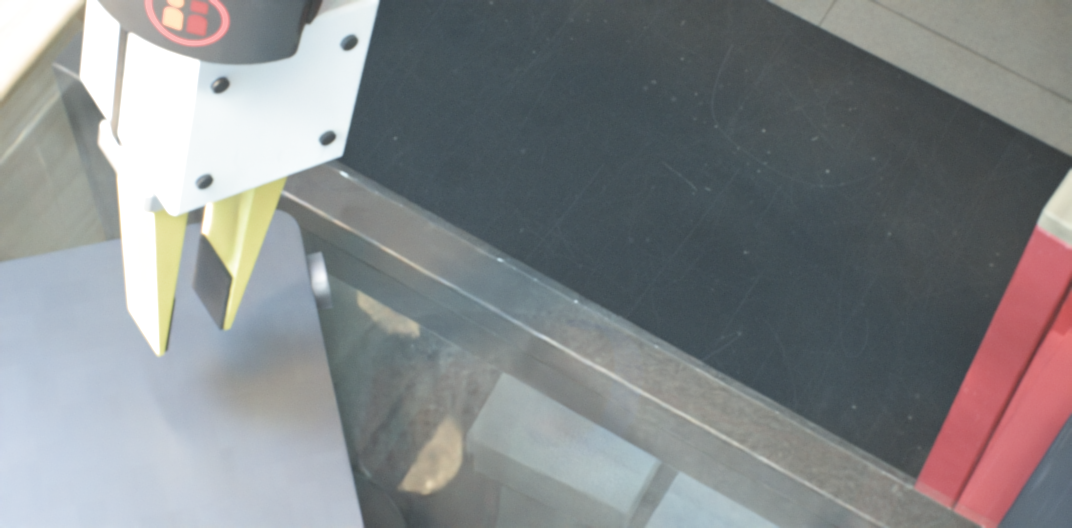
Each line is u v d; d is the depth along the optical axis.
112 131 0.702
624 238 1.974
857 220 1.989
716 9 2.089
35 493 0.805
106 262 0.849
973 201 2.002
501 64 2.053
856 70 2.063
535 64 2.054
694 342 1.929
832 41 2.077
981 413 1.270
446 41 2.063
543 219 1.980
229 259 0.778
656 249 1.970
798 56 2.068
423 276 0.902
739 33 2.077
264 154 0.689
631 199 1.992
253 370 0.830
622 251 1.968
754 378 1.915
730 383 1.912
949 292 1.959
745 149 2.020
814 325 1.940
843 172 2.012
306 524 0.803
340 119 0.699
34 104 0.955
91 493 0.806
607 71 2.053
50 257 0.849
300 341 0.836
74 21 0.950
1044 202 2.004
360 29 0.666
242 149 0.680
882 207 1.996
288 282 0.848
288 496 0.808
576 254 1.965
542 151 2.012
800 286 1.957
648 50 2.065
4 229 0.988
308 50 0.659
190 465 0.812
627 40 2.070
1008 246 1.982
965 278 1.966
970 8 2.103
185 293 0.844
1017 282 1.139
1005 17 2.099
